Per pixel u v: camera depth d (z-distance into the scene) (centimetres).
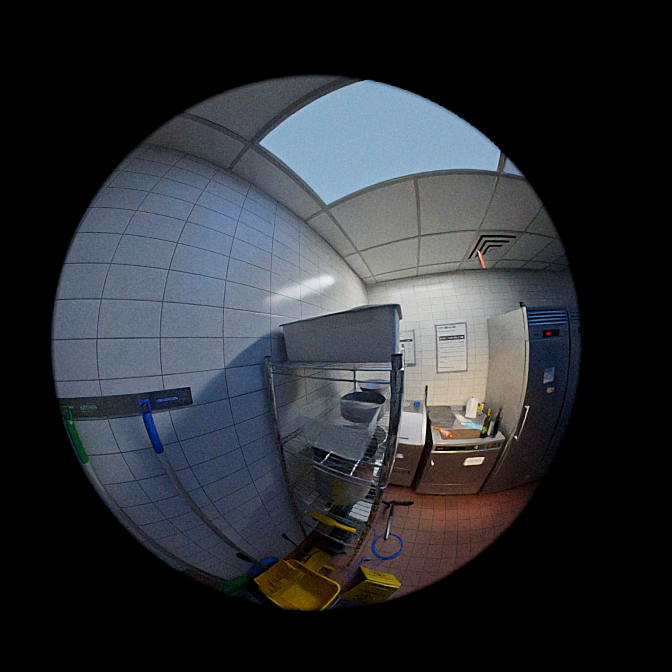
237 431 39.3
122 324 13.9
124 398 12.5
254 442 43.7
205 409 32.1
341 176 42.3
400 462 104.5
